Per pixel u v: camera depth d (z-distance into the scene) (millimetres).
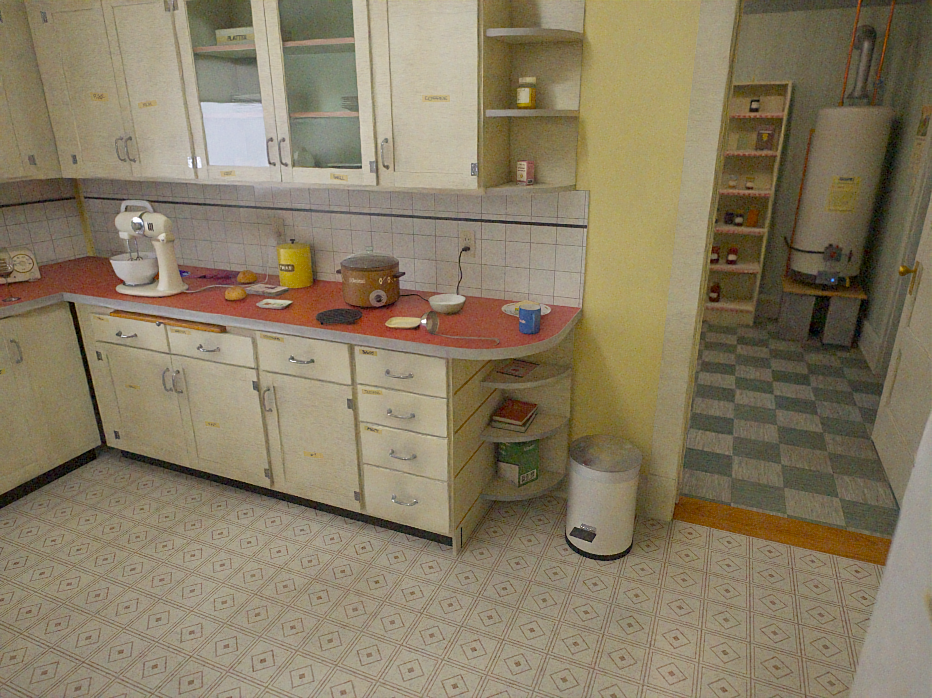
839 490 2899
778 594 2267
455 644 2058
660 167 2267
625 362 2556
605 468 2308
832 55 4696
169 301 2669
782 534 2594
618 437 2514
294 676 1943
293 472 2646
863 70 4342
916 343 2832
